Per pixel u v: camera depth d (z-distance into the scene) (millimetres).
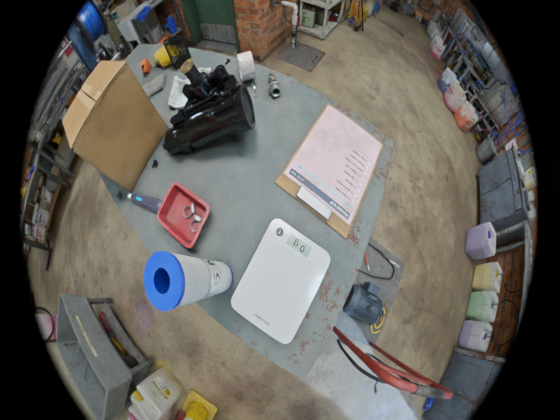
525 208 477
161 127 494
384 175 488
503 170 882
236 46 1715
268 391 1018
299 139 511
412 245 1283
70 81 853
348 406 960
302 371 361
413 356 1034
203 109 397
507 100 733
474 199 1404
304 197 453
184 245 401
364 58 1881
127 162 412
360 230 447
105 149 316
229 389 1013
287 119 529
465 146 1613
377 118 1599
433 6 2234
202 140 435
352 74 1764
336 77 1733
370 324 924
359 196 465
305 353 373
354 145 505
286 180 475
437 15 2353
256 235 444
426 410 813
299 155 493
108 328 916
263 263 410
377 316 888
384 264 1121
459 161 1532
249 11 1252
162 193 470
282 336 369
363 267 1120
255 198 467
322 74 1737
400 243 1289
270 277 403
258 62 1783
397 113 1639
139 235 438
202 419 824
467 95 1964
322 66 1778
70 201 1370
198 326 1134
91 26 215
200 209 456
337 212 454
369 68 1823
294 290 396
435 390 252
